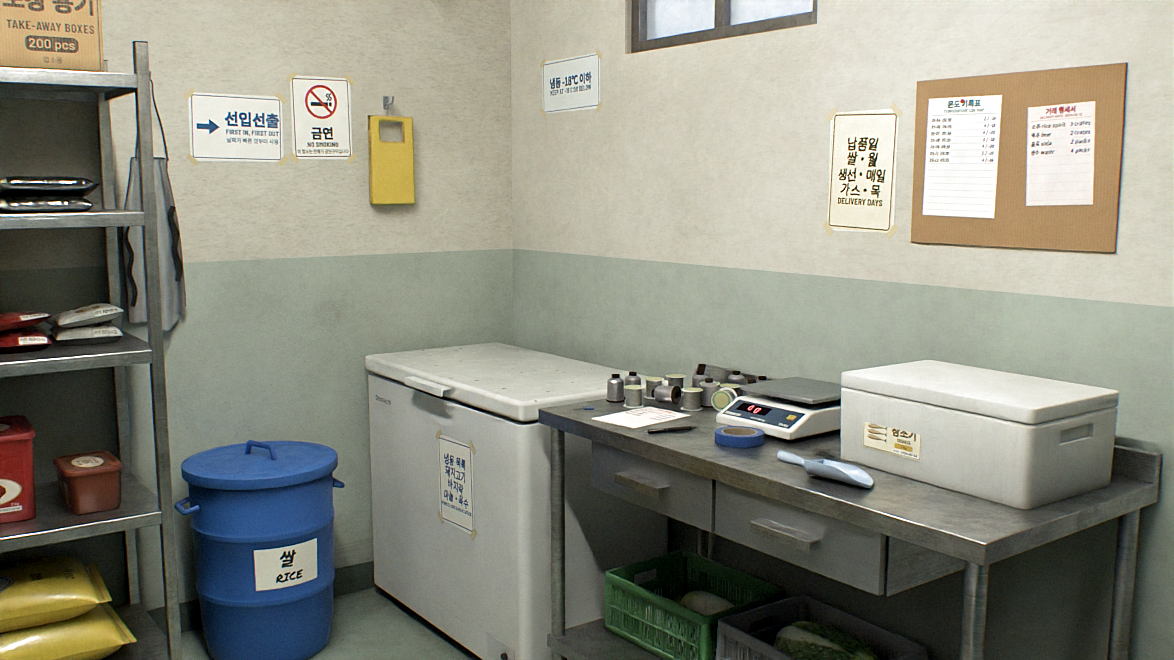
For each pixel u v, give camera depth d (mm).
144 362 2743
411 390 3348
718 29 3035
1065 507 1915
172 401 3303
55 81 2544
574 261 3665
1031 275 2282
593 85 3492
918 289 2523
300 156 3457
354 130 3560
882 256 2602
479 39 3801
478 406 3004
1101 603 2210
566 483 2936
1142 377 2103
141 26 3125
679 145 3175
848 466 2115
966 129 2372
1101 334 2165
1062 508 1910
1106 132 2113
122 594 3276
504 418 2921
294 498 3084
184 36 3201
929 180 2463
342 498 3684
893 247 2573
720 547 3173
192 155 3254
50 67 2622
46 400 3085
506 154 3922
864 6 2582
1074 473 1971
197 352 3332
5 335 2689
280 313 3479
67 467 2793
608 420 2633
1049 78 2202
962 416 1990
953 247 2435
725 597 2919
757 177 2924
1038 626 2334
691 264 3175
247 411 3449
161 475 2799
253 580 3069
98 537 3215
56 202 2722
